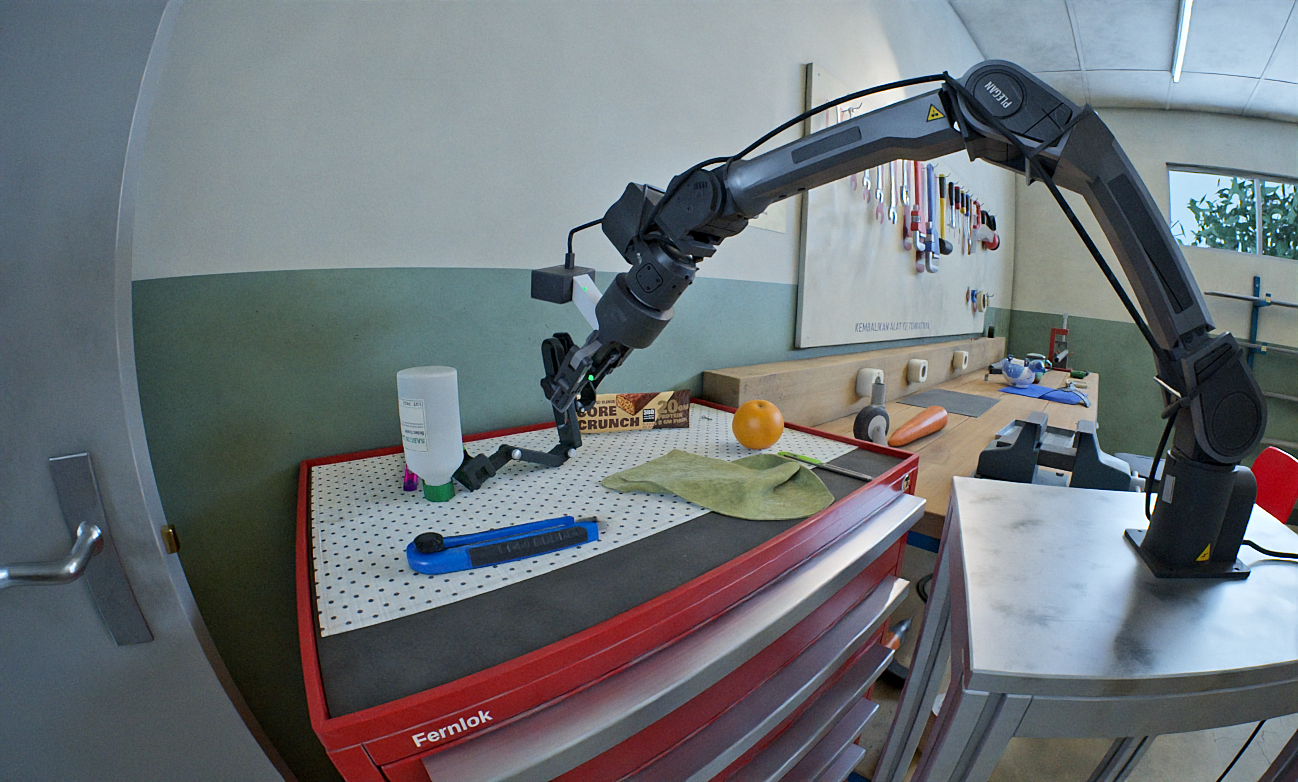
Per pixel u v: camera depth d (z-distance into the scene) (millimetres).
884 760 505
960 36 1956
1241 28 1102
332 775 378
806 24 1023
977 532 349
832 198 1162
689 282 476
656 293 464
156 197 223
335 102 378
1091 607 232
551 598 293
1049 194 2901
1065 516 366
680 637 309
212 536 308
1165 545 262
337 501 357
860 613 527
